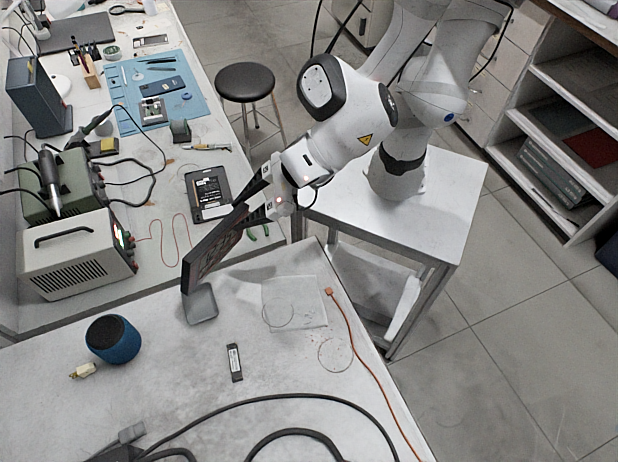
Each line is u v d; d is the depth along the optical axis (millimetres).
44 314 955
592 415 1572
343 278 1614
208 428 732
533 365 1679
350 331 837
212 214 1126
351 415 749
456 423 1547
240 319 853
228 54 2929
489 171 2308
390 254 1978
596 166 1840
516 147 2289
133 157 1254
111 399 758
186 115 1366
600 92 1744
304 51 2969
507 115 2066
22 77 1161
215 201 1155
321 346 822
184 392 767
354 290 1584
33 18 1528
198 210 1134
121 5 1762
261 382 780
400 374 1649
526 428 1542
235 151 1277
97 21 1674
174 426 733
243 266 926
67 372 784
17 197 1156
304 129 2484
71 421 735
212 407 753
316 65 620
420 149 952
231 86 1916
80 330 833
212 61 2876
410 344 1721
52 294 944
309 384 779
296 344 824
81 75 1488
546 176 2093
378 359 809
